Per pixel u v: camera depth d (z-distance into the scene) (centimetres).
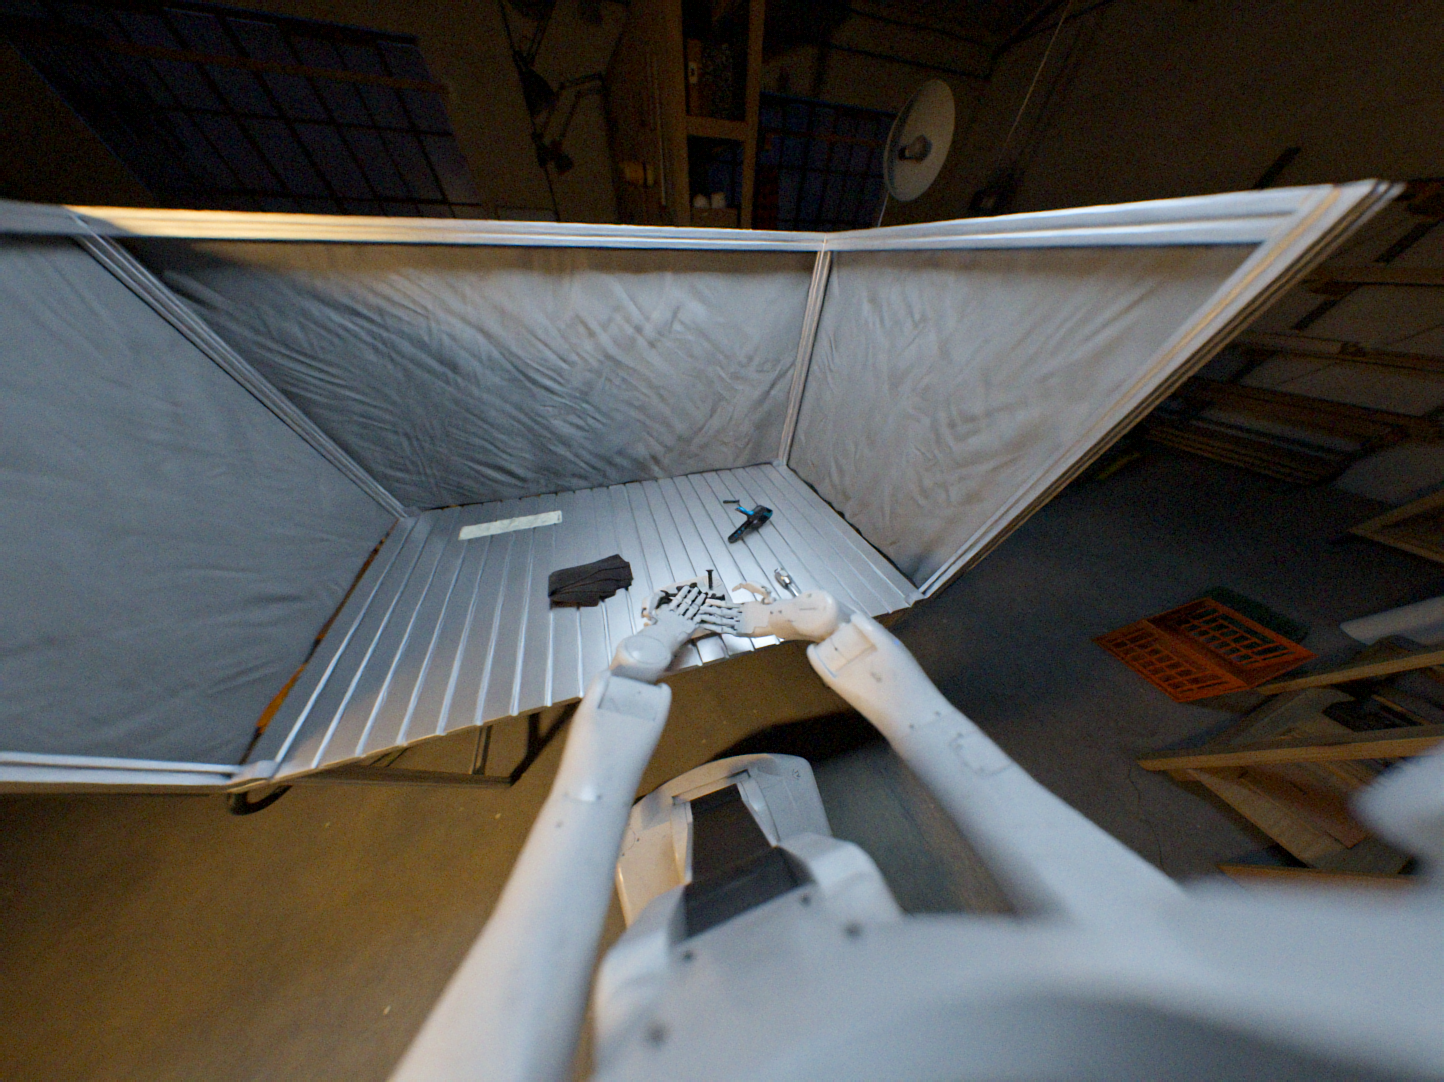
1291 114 235.4
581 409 89.1
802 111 348.8
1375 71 209.6
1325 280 214.9
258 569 58.8
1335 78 220.0
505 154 303.3
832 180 399.5
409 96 271.3
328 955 81.8
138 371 50.6
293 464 70.0
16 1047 71.9
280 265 56.0
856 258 69.8
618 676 40.5
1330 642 153.2
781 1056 6.9
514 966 18.9
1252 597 173.5
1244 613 160.2
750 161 205.4
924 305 58.6
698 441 107.9
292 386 68.4
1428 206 191.5
